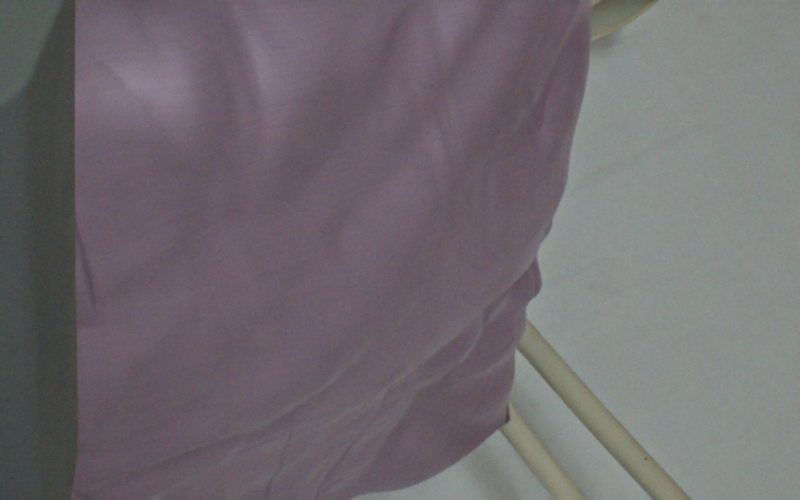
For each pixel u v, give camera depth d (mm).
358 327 746
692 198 1375
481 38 724
